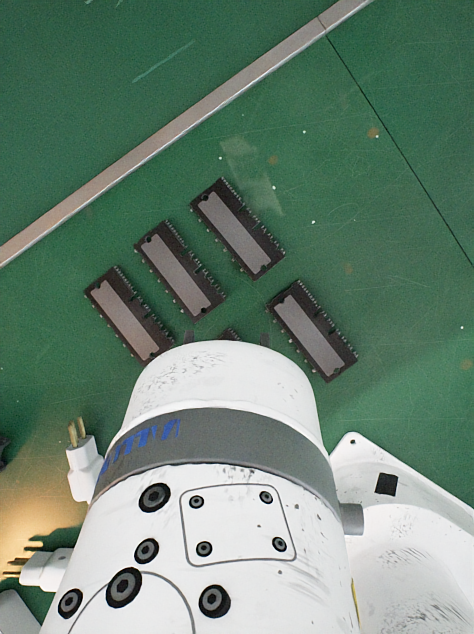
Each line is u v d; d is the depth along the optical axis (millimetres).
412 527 305
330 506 126
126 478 122
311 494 121
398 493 320
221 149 361
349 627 99
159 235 357
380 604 252
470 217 355
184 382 163
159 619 85
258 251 354
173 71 357
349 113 352
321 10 346
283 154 358
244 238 353
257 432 127
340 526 126
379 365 371
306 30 342
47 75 363
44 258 378
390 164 354
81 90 363
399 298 364
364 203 359
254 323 373
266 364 174
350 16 345
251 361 173
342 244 363
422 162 353
